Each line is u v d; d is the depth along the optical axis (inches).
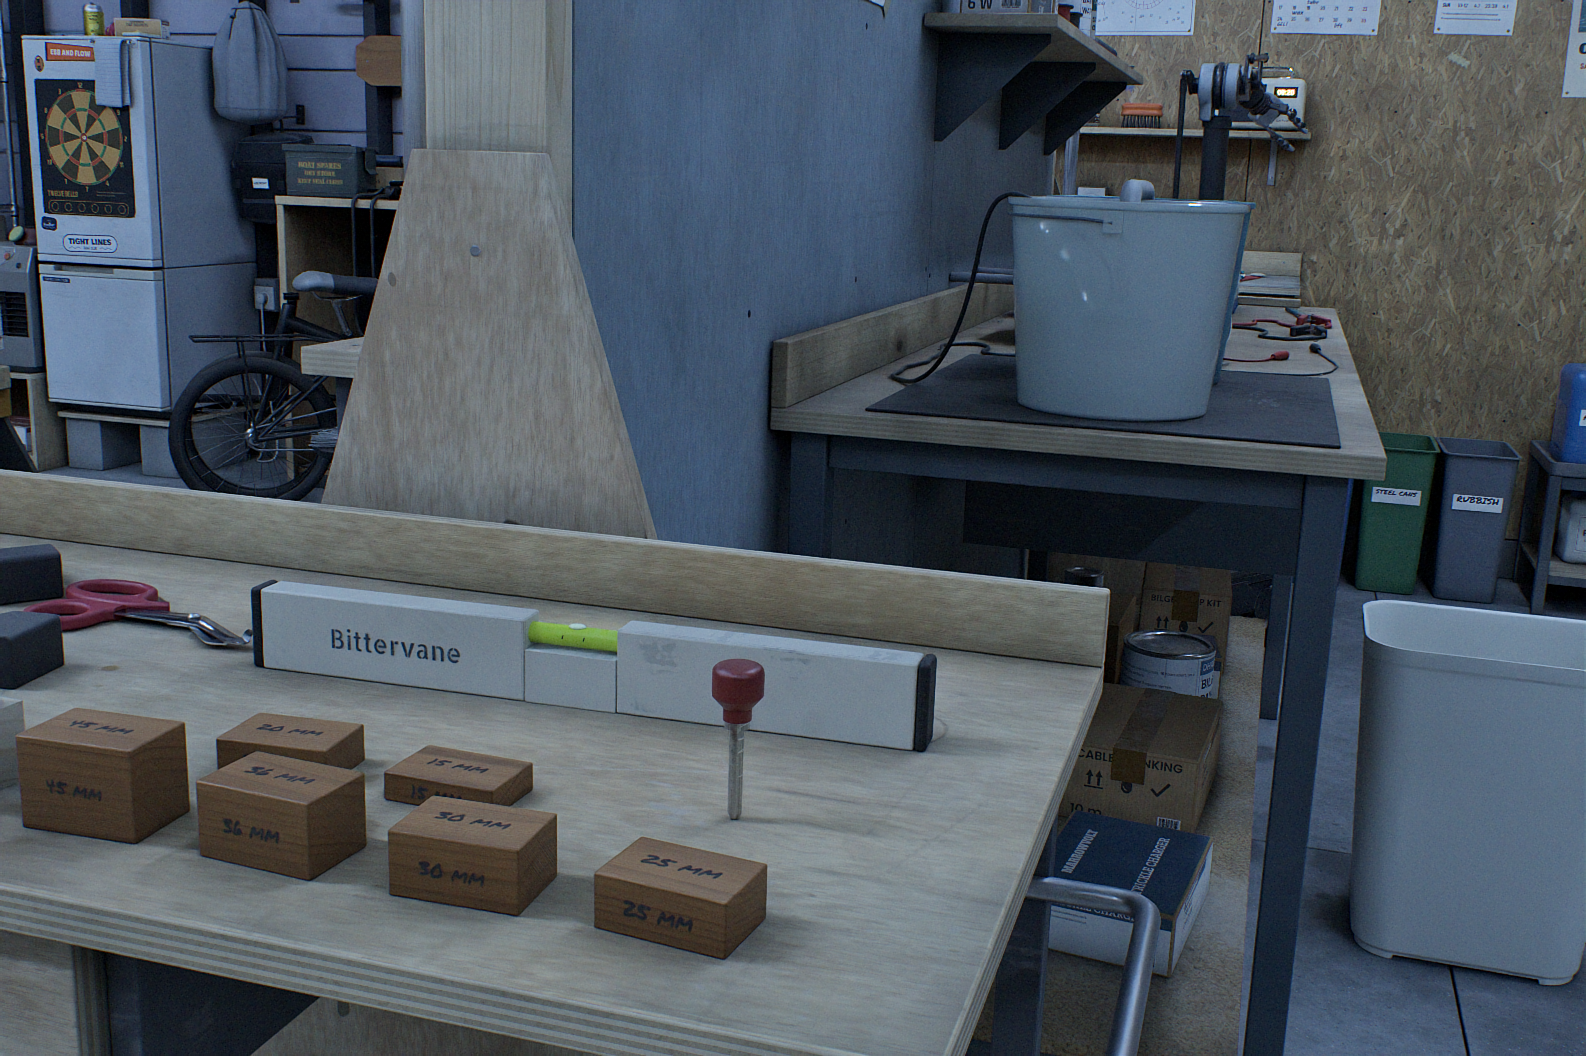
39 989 27.84
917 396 67.88
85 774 27.29
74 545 47.66
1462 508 173.29
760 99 59.91
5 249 214.68
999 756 32.97
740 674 28.26
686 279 54.33
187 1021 29.39
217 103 213.65
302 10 222.92
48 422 219.30
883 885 26.81
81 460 221.48
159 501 46.67
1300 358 89.78
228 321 224.14
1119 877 76.18
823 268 70.33
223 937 24.54
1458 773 89.33
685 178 53.32
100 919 25.23
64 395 216.64
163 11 229.63
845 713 33.25
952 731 34.35
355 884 26.17
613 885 24.63
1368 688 91.35
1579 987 90.87
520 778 29.78
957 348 88.73
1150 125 183.04
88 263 211.04
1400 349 185.07
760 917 25.21
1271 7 181.63
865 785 31.15
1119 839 80.57
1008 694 36.94
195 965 24.83
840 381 71.78
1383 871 92.24
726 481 60.47
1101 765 89.61
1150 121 183.90
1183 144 187.59
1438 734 89.15
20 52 233.80
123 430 223.93
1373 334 185.62
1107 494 87.40
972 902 26.30
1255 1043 64.61
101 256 210.16
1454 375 183.89
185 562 46.15
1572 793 87.64
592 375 43.62
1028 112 106.97
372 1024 50.64
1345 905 100.23
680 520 56.08
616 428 43.76
